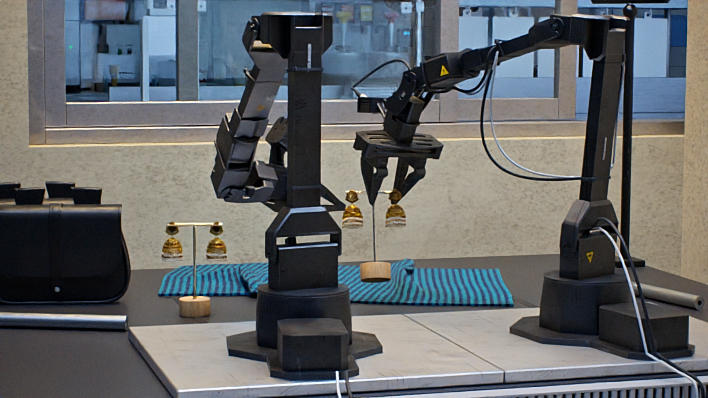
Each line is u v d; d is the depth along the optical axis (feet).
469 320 7.505
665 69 17.371
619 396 6.392
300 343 6.196
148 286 8.797
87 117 9.615
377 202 10.010
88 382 6.368
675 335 6.663
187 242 9.667
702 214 10.411
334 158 9.893
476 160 10.182
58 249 8.105
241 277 8.686
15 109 9.271
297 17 6.697
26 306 8.129
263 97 7.085
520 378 6.398
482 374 6.348
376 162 7.848
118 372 6.560
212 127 9.823
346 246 9.978
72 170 9.410
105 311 7.998
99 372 6.557
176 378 6.208
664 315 6.676
